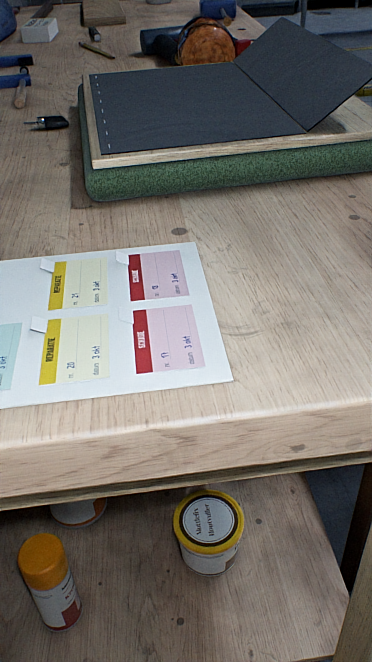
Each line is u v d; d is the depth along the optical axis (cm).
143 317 40.4
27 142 71.5
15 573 94.9
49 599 80.7
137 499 105.6
